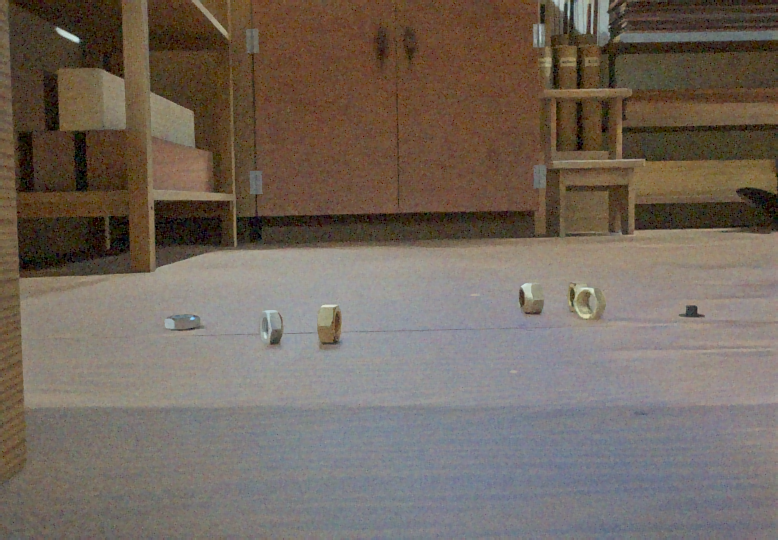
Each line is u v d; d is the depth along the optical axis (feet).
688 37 9.296
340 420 1.499
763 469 1.185
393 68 8.094
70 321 2.880
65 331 2.649
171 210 7.654
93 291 3.890
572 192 9.324
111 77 5.312
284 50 8.068
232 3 8.040
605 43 10.207
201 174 7.106
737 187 9.547
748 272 4.150
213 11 8.042
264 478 1.191
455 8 8.069
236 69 8.078
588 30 9.835
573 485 1.136
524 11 8.081
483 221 8.425
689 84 10.253
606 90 8.611
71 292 3.865
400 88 8.106
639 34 9.286
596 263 4.909
